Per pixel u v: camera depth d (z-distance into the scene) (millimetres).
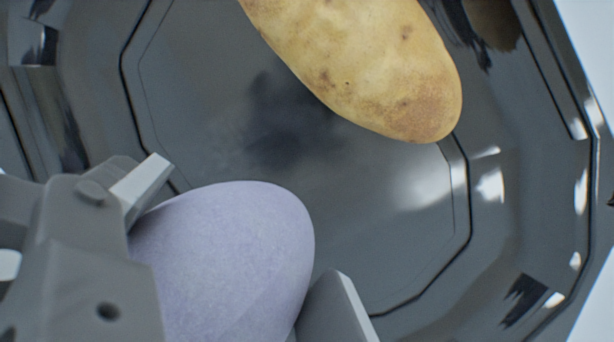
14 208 55
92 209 58
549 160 210
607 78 213
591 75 213
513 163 220
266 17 159
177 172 235
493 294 239
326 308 106
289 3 151
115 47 213
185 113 223
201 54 213
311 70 164
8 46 194
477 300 243
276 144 226
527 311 227
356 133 222
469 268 241
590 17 205
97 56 214
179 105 221
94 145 225
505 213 230
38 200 56
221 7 207
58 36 207
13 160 205
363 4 148
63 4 201
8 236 53
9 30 193
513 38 190
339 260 245
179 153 229
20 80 201
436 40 161
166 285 86
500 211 230
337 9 147
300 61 164
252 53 212
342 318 97
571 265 215
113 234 56
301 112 220
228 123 223
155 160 96
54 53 208
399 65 152
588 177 200
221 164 230
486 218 232
